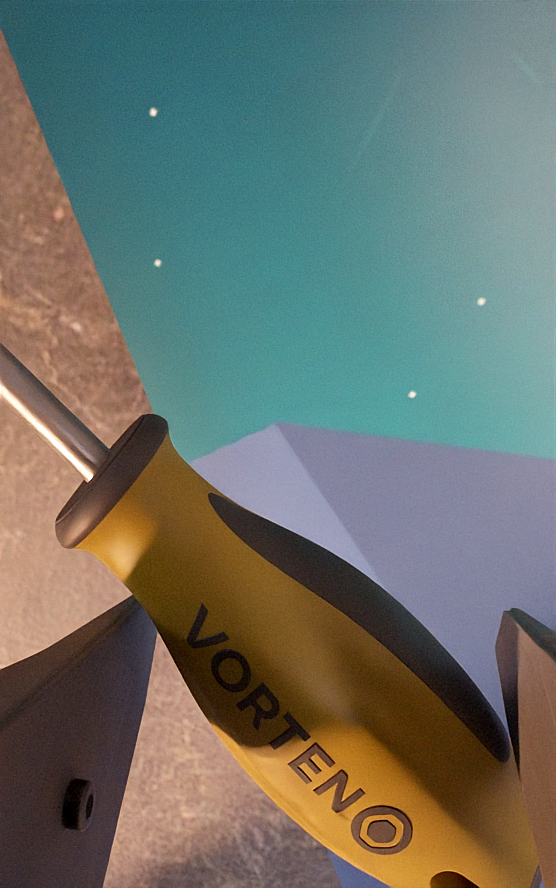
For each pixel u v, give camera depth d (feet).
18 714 0.286
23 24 0.771
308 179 0.787
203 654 0.400
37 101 0.790
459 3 0.731
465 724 0.411
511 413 0.834
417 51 0.746
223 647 0.395
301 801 0.406
